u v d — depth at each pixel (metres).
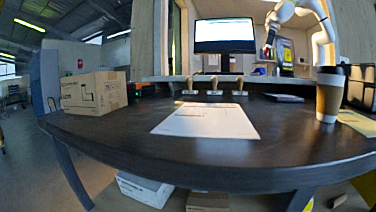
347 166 0.072
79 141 0.163
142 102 0.413
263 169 0.101
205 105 0.347
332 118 0.165
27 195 0.482
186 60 1.921
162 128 0.200
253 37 0.566
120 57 3.758
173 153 0.135
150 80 0.664
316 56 0.531
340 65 0.327
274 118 0.229
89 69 3.923
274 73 0.549
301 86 0.613
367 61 0.384
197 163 0.118
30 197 0.488
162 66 0.811
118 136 0.171
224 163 0.115
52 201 0.608
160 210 0.405
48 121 0.209
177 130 0.192
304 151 0.112
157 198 0.394
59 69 2.679
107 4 2.967
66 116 0.255
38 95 1.716
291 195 0.127
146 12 0.753
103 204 0.385
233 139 0.161
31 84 1.842
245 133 0.173
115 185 0.509
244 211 0.378
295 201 0.121
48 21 2.734
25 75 5.851
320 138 0.130
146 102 0.411
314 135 0.141
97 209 0.351
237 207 0.403
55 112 0.289
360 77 0.219
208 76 0.589
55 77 1.923
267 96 0.460
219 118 0.241
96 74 0.247
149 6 0.739
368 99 0.184
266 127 0.191
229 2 1.997
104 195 0.434
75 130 0.179
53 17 2.663
